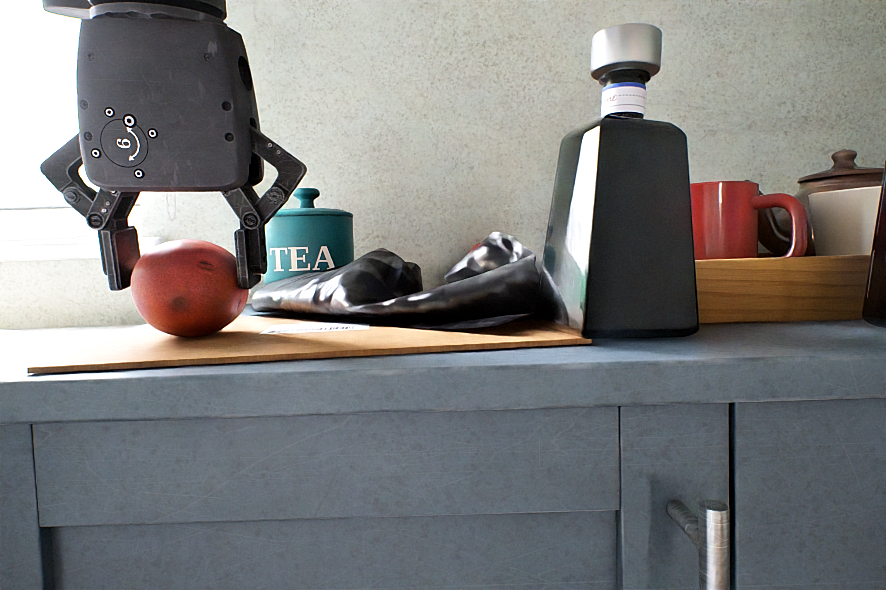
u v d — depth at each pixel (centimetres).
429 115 69.7
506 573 27.8
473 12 69.0
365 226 70.5
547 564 27.8
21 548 27.1
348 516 26.9
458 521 27.7
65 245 67.4
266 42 69.3
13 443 26.8
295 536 27.8
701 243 41.7
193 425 26.7
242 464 26.8
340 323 40.9
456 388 25.3
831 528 26.8
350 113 69.7
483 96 69.5
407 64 69.4
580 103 69.5
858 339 29.1
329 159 70.1
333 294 40.8
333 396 25.3
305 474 26.8
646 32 29.9
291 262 55.1
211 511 26.9
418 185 70.2
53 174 33.5
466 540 27.7
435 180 70.1
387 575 27.9
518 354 27.9
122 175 32.4
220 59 31.3
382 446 26.7
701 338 31.0
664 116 69.6
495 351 29.0
